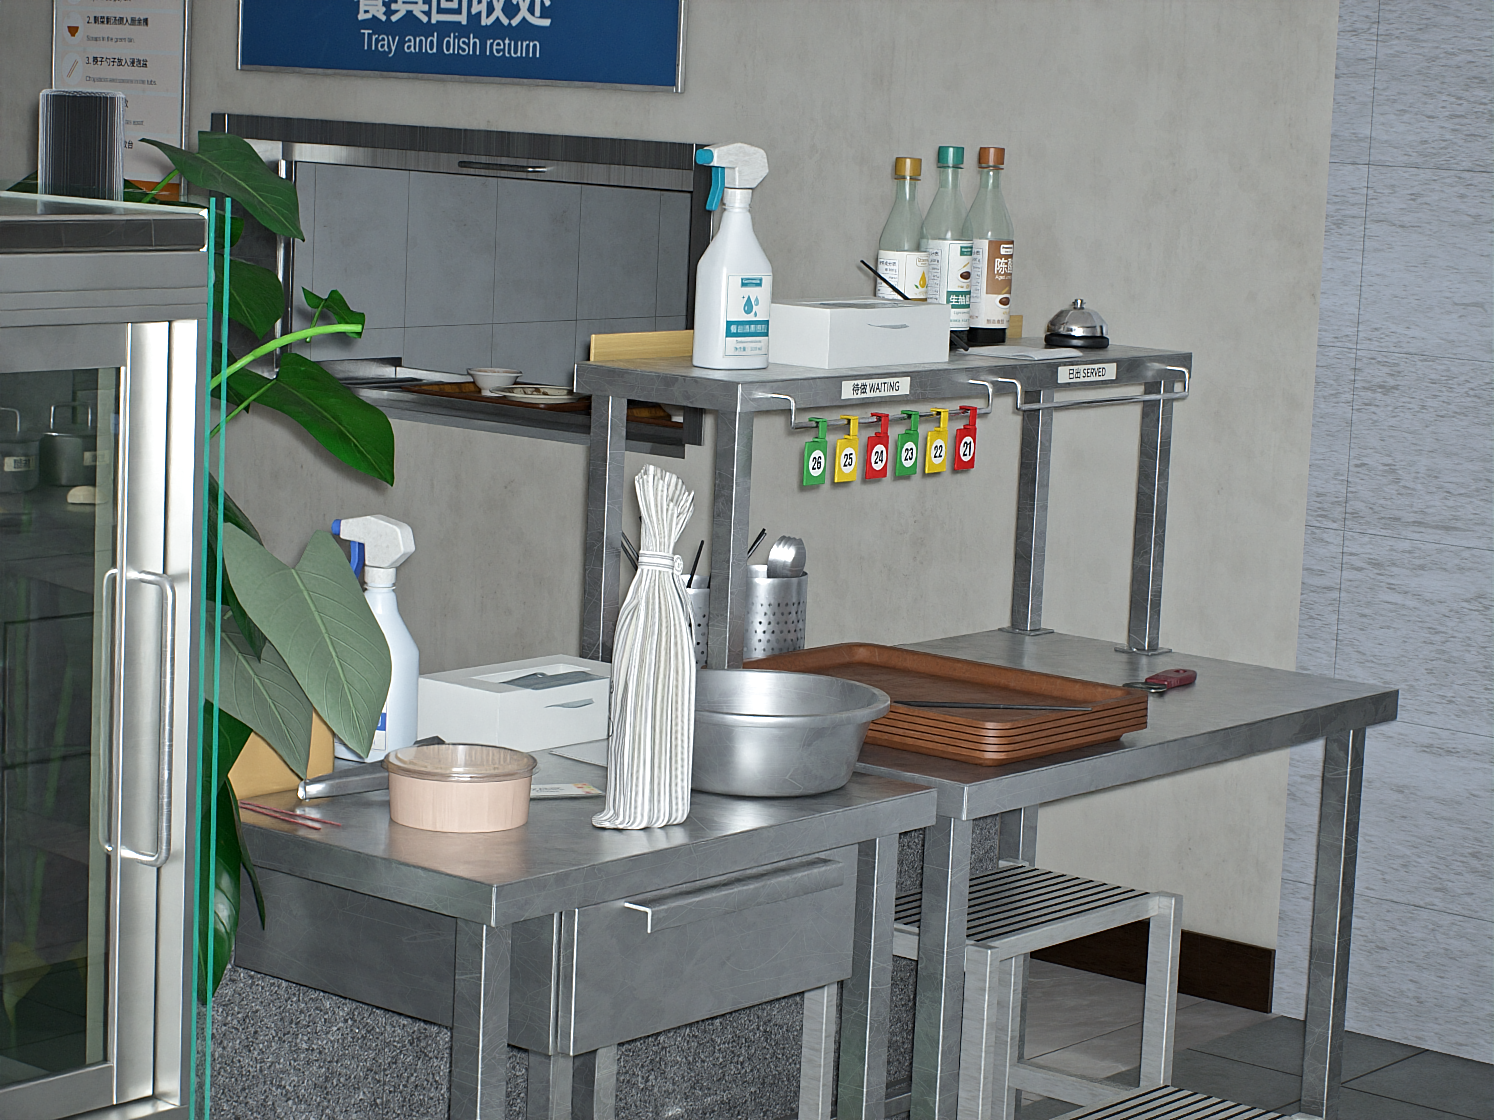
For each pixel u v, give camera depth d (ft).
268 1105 12.708
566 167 23.107
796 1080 15.170
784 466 21.409
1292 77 18.962
